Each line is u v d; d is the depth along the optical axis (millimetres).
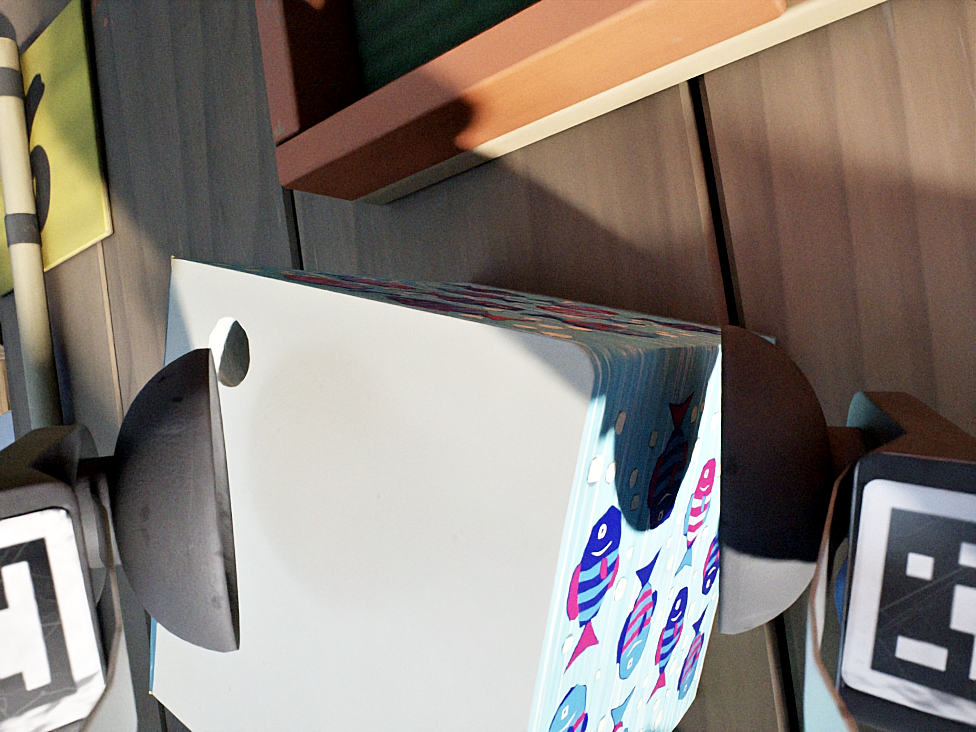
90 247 331
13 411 404
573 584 83
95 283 330
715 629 158
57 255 345
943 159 126
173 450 73
